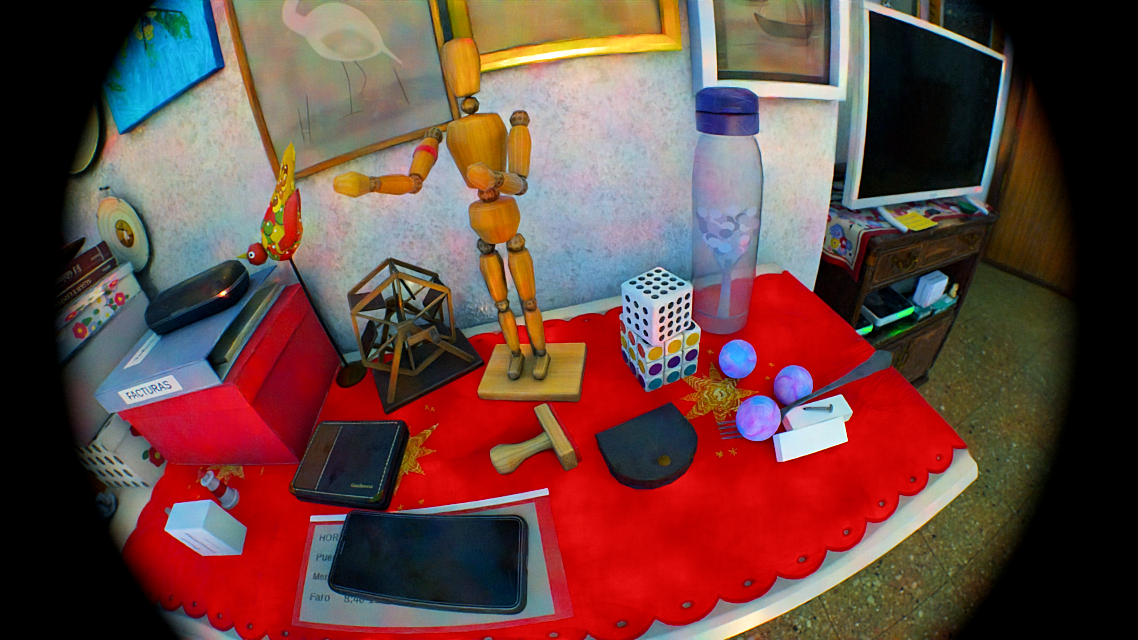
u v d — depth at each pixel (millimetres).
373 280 423
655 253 471
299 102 290
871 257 614
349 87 298
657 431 280
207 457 282
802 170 439
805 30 325
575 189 411
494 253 301
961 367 1058
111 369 240
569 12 299
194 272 355
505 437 316
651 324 293
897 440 229
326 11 245
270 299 342
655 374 326
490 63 308
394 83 308
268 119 289
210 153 290
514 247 289
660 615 175
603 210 429
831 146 424
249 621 158
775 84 347
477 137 234
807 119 399
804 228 490
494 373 367
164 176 280
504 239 284
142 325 301
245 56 240
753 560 192
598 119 372
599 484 266
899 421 242
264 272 343
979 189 670
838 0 286
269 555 212
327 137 320
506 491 270
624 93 360
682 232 462
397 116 328
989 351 1061
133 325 286
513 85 339
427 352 418
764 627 616
